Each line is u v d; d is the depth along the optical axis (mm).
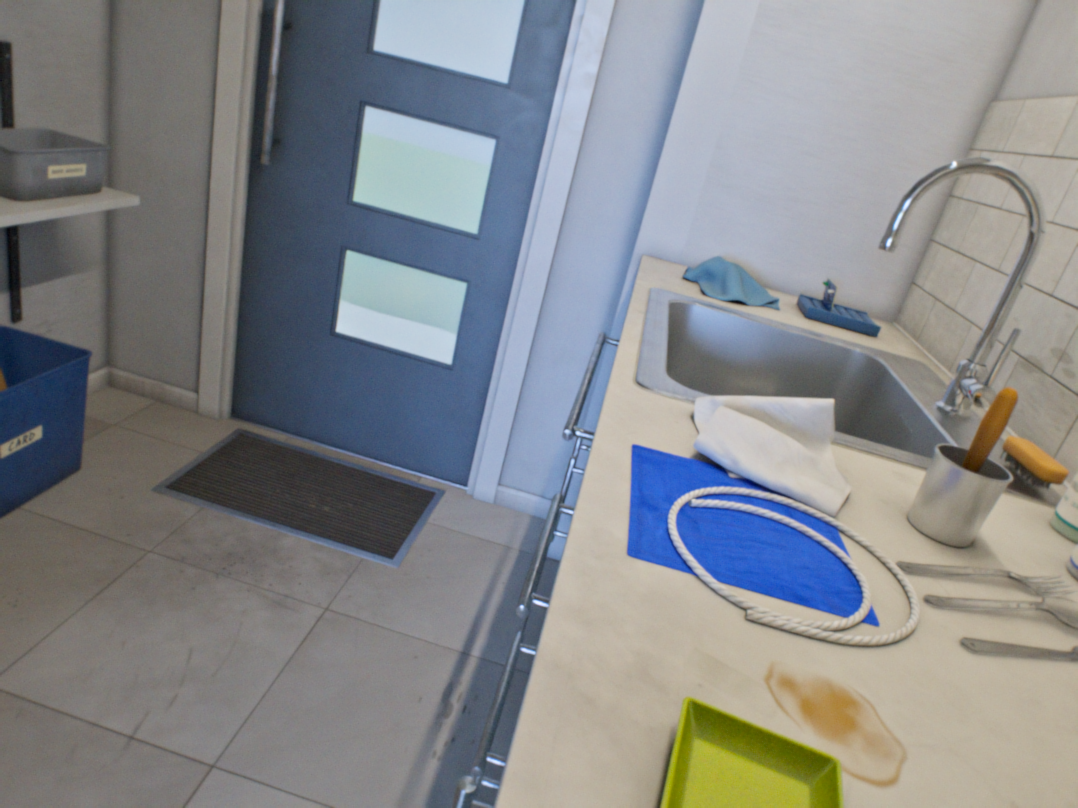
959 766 419
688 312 1365
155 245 2152
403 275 2095
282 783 1258
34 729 1233
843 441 863
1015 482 880
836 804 350
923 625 547
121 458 2008
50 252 1968
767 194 1630
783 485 682
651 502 620
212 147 2015
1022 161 1282
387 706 1463
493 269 2027
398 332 2162
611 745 375
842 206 1612
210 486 1984
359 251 2078
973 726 454
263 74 1941
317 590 1720
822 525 657
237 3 1848
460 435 2230
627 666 432
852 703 447
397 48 1877
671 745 385
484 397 2171
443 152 1952
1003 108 1415
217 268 2124
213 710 1358
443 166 1966
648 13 1717
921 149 1544
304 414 2298
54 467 1804
